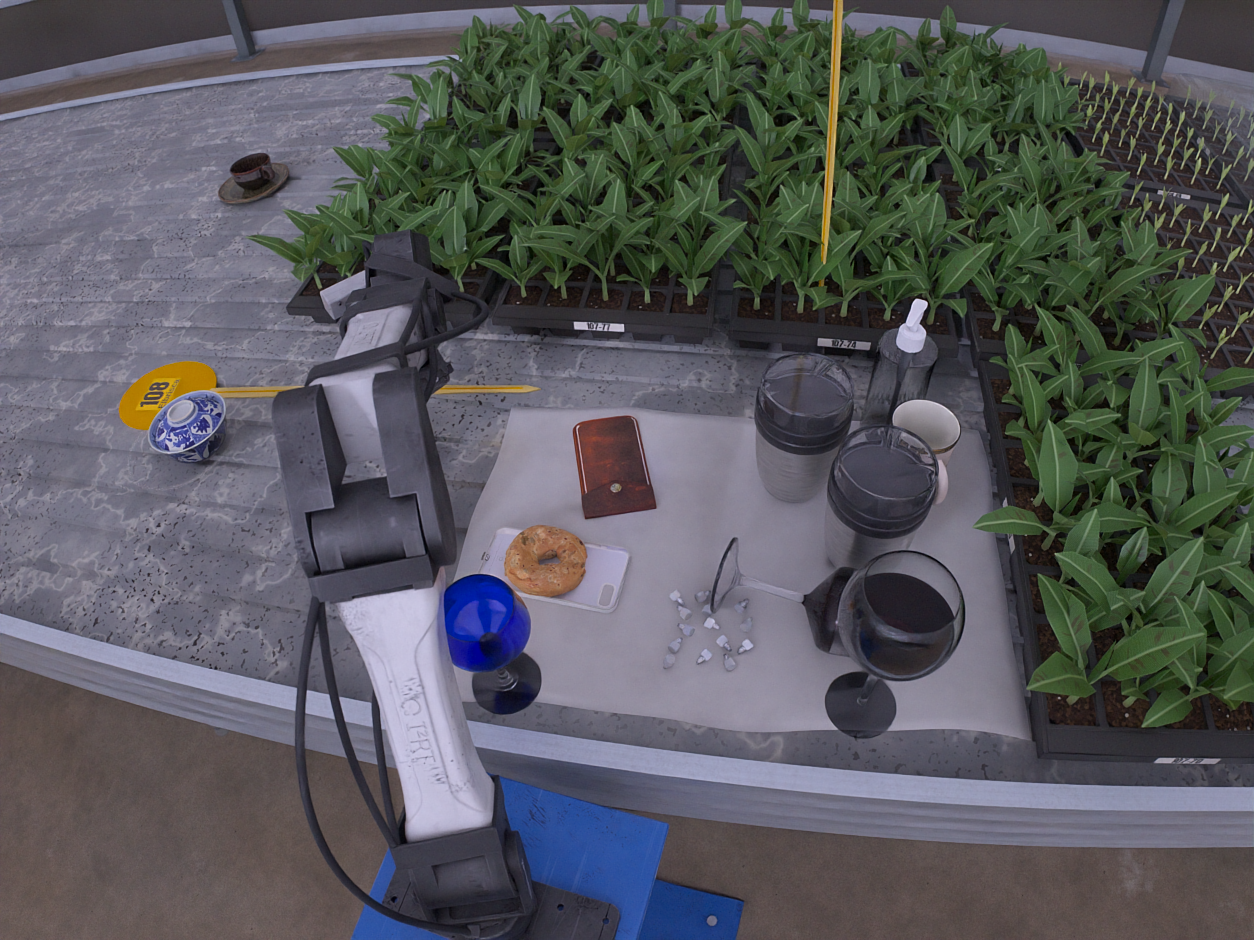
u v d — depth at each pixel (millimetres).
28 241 1520
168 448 959
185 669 783
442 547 465
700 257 1052
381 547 460
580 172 1188
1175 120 1489
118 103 2055
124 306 1291
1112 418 785
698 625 825
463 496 956
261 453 1024
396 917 485
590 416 1034
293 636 836
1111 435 806
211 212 1489
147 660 790
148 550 923
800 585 850
